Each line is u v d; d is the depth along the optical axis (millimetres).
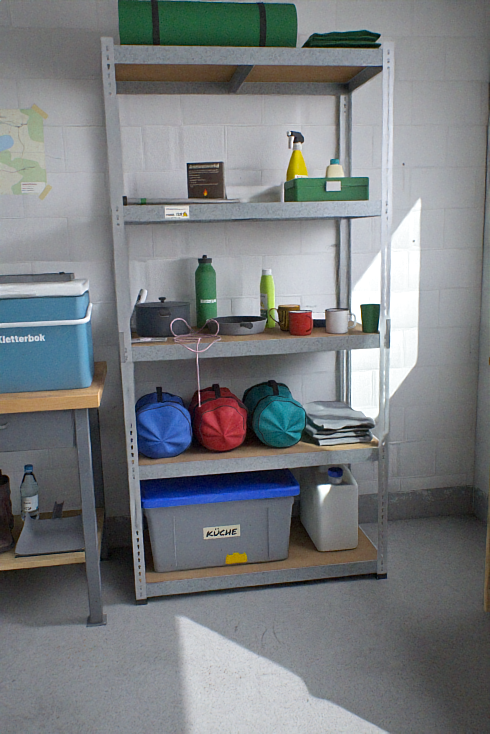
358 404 2799
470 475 2942
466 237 2738
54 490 2664
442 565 2518
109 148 2016
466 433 2901
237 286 2630
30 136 2409
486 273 2744
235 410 2303
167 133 2481
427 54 2579
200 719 1746
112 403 2636
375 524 2890
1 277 2121
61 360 2070
